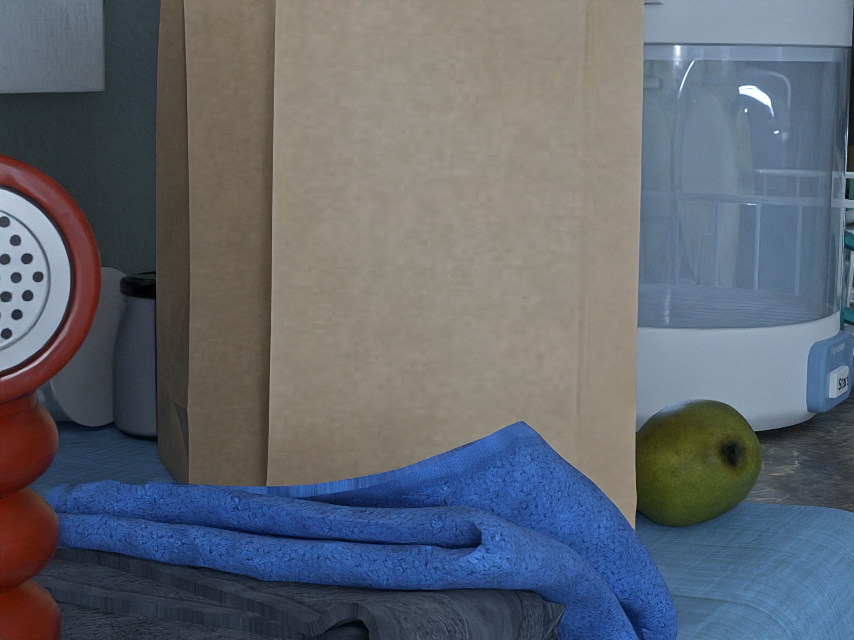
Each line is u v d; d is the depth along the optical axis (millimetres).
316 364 723
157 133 958
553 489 599
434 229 714
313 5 712
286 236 718
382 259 716
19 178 361
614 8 698
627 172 703
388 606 492
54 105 1268
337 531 548
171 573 559
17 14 1054
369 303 718
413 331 718
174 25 940
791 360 1057
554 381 714
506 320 714
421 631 490
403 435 723
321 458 727
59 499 602
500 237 712
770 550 806
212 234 890
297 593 539
